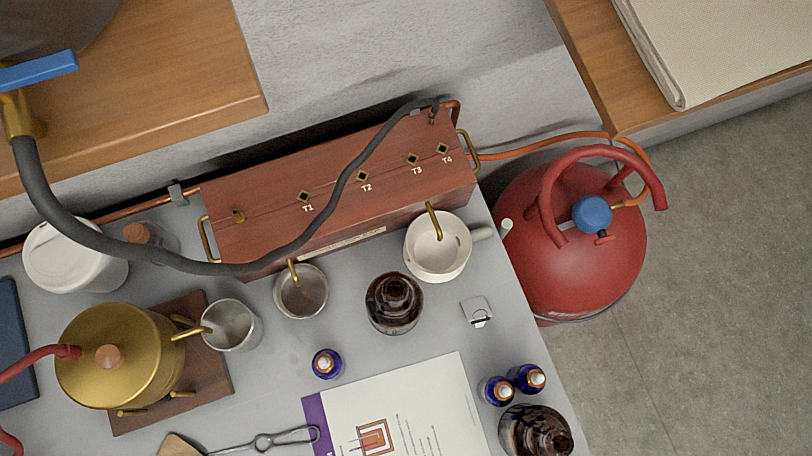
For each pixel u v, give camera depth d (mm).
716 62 561
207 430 765
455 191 754
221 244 724
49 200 257
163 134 283
